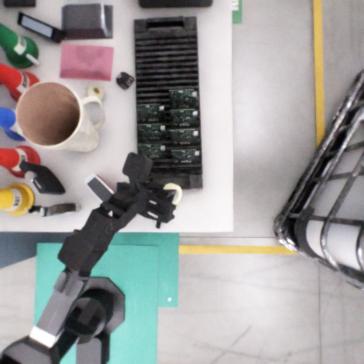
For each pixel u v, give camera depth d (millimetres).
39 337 431
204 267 1527
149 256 864
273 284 1513
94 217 446
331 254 1023
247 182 1543
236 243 1529
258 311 1509
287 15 1583
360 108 1335
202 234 1536
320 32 1572
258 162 1547
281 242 1462
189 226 685
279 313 1505
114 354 852
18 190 665
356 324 1492
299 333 1498
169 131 669
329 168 1211
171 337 1514
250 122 1559
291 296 1508
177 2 687
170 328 1516
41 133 571
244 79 1571
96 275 865
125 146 698
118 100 704
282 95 1561
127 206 470
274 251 1520
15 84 644
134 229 688
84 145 612
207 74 702
